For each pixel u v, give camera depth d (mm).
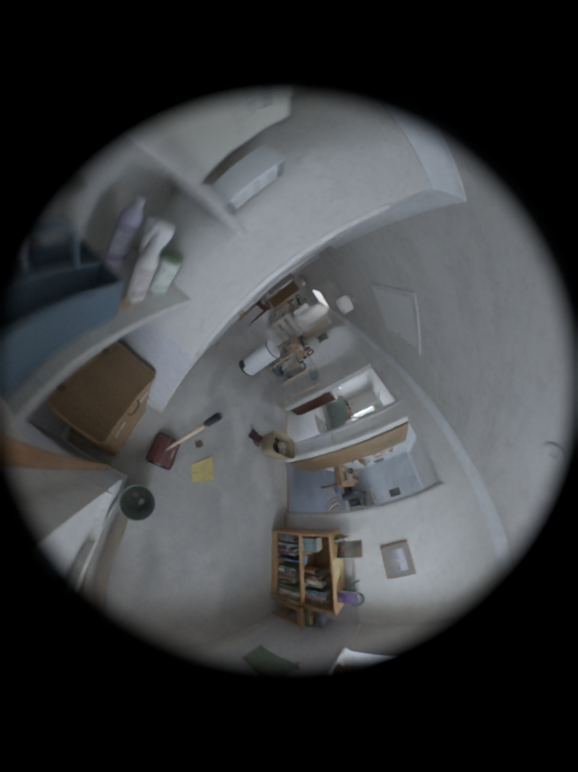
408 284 679
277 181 176
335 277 2046
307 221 273
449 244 215
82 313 81
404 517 694
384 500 2583
